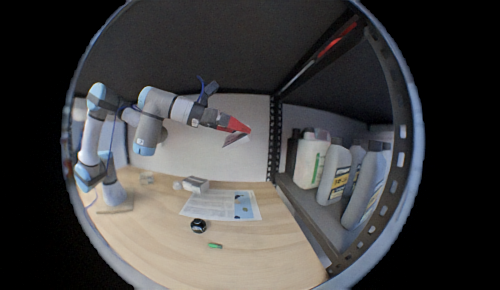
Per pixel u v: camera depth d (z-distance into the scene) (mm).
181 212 283
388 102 144
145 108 159
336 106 493
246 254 159
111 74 139
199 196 407
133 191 283
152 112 168
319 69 195
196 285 54
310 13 70
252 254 159
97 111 81
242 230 244
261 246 183
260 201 401
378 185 88
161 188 402
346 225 121
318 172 366
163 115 193
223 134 597
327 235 129
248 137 267
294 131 514
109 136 558
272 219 289
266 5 81
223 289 57
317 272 62
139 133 156
